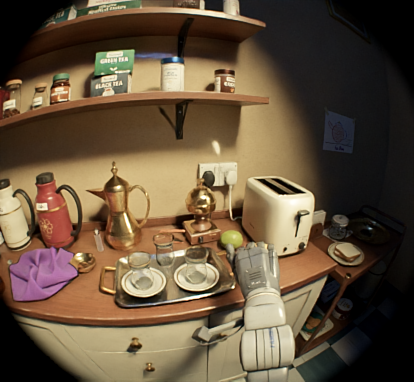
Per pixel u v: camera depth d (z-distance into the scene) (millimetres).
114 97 474
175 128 738
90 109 568
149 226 791
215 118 767
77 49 530
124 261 563
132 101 510
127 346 419
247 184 724
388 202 1228
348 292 1162
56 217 543
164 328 424
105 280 480
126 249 629
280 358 173
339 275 618
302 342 858
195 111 739
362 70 904
